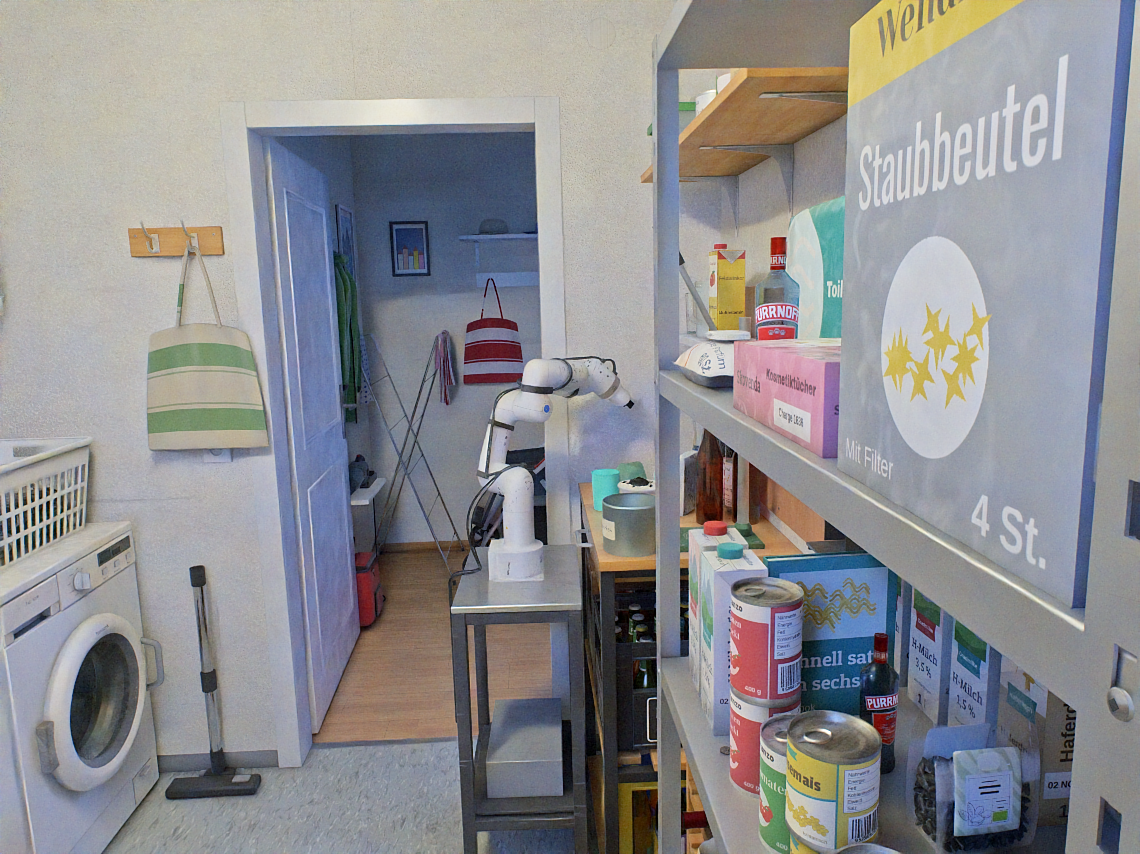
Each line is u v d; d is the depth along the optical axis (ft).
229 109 7.298
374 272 14.484
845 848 1.982
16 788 6.040
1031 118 0.911
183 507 7.892
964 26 1.047
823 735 2.163
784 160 5.568
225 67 7.266
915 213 1.197
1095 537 0.794
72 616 6.722
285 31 7.241
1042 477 0.914
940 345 1.134
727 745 3.076
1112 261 0.810
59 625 6.536
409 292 14.569
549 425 7.904
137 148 7.341
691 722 3.246
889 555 1.275
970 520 1.072
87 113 7.273
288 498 8.217
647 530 5.565
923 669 3.258
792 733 2.180
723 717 3.128
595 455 8.002
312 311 9.470
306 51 7.276
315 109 7.333
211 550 7.974
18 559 6.529
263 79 7.297
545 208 7.569
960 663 2.979
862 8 2.713
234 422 7.600
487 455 6.785
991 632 0.994
